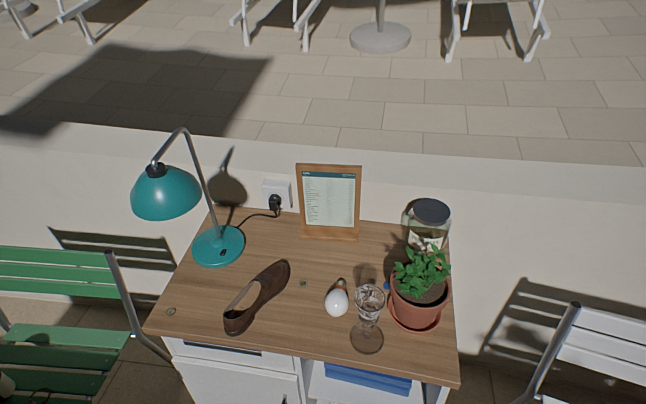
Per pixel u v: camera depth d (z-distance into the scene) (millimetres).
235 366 1121
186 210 837
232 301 981
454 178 1130
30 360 1355
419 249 1078
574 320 1041
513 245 1198
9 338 1415
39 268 1274
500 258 1246
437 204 1058
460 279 1351
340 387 1241
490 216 1139
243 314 951
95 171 1333
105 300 1949
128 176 1319
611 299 1272
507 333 1503
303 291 1055
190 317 1018
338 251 1147
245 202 1298
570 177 1111
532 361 1590
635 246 1118
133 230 1522
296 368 1075
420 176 1142
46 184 1425
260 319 1003
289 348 947
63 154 1305
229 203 1317
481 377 1680
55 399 1264
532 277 1275
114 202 1427
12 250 1246
